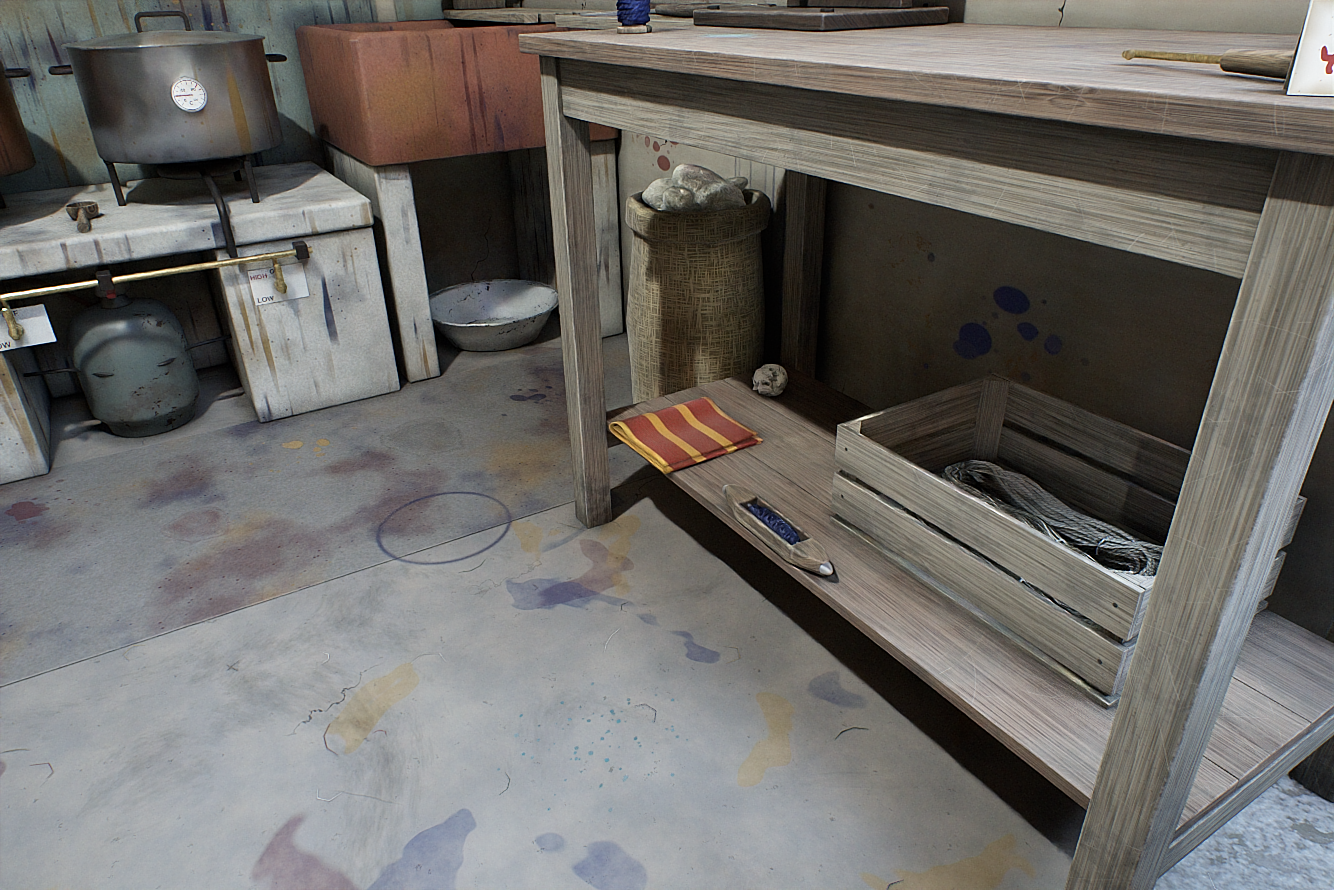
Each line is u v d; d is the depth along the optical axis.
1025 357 1.318
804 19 1.138
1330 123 0.447
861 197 1.523
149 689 1.226
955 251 1.379
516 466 1.765
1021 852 0.971
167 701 1.204
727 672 1.232
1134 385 1.180
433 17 2.346
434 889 0.946
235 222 1.764
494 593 1.402
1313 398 0.522
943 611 1.030
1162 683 0.639
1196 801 0.788
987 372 1.387
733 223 1.576
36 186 2.038
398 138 1.880
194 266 1.739
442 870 0.966
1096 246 1.174
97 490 1.715
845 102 0.770
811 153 0.824
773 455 1.374
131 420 1.871
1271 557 0.589
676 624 1.326
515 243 2.724
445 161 2.515
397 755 1.112
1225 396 0.548
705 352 1.664
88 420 2.000
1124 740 0.681
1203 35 0.922
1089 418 1.151
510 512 1.612
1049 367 1.287
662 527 1.561
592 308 1.389
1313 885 0.929
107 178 2.104
